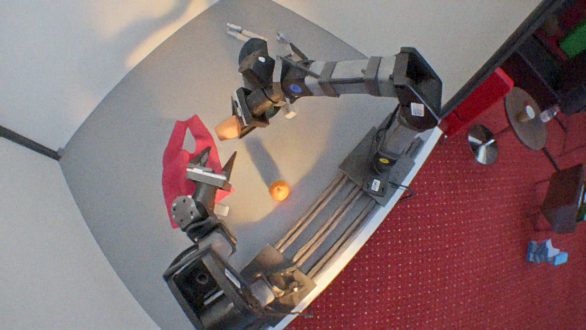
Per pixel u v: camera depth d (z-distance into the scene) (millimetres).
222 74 890
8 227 351
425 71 381
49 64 550
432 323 1224
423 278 1322
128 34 776
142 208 744
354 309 1281
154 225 729
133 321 547
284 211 748
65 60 600
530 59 1358
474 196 1468
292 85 495
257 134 819
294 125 828
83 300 438
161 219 736
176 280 303
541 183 1482
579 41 1438
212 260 303
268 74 509
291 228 704
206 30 965
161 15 843
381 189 720
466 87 621
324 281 689
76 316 376
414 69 382
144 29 825
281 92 526
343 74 410
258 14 988
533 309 1169
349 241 693
